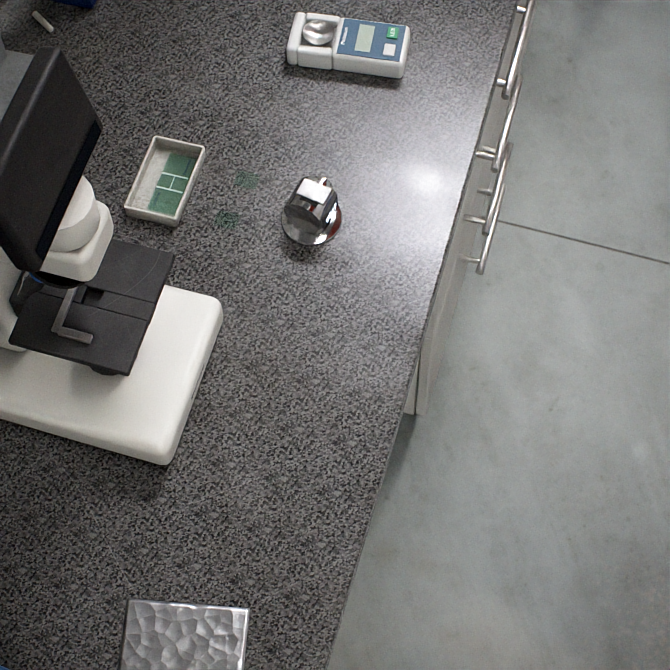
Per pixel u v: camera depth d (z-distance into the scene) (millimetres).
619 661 2128
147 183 1482
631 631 2150
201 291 1422
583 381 2358
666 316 2414
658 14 2742
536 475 2280
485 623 2164
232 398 1365
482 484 2274
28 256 1030
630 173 2558
